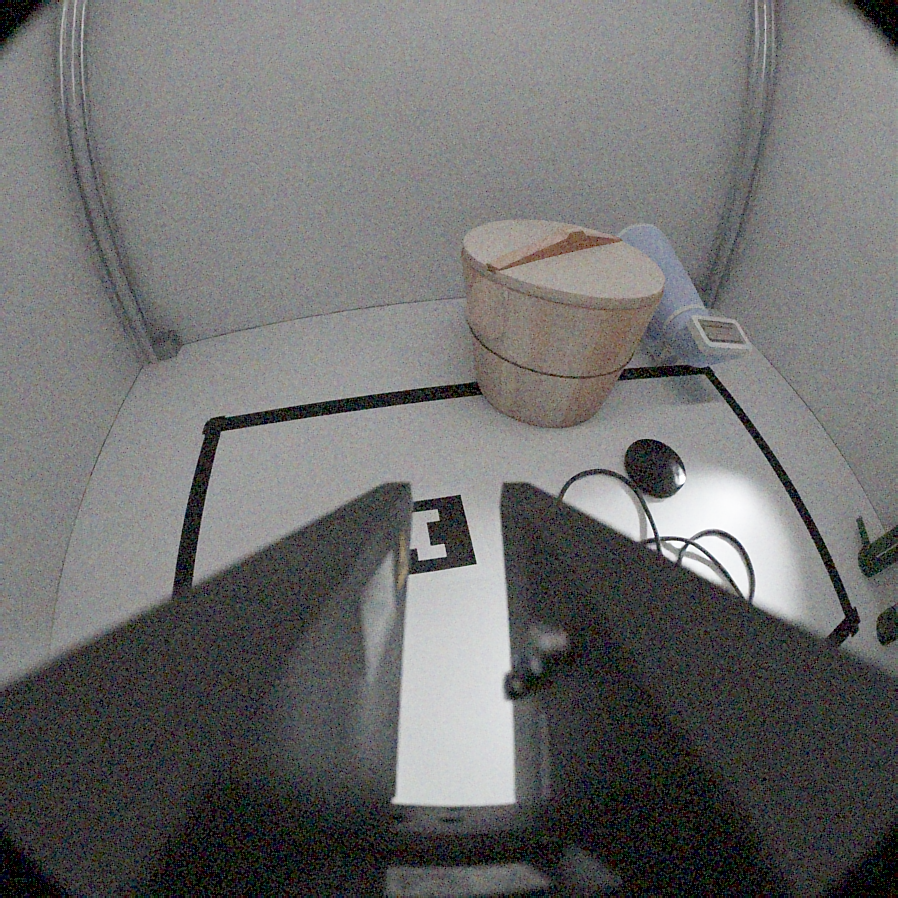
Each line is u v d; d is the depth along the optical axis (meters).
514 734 0.058
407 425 0.421
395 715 0.058
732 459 0.386
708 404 0.451
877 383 0.297
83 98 0.164
